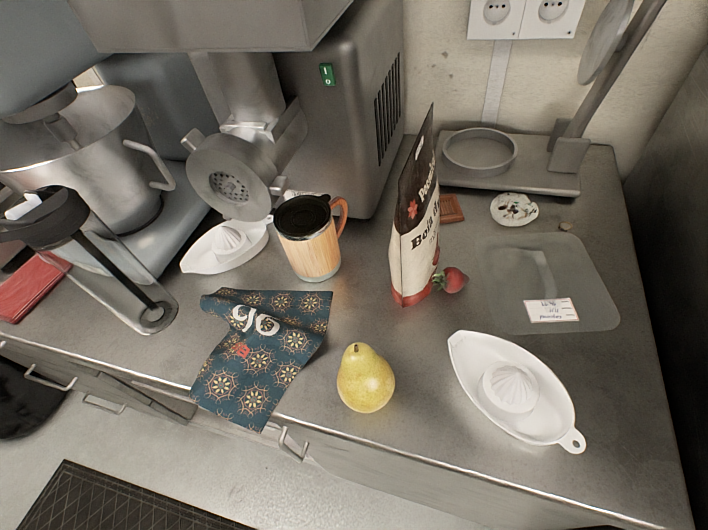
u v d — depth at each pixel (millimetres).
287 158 457
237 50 322
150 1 310
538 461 384
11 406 1280
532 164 650
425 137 411
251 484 1193
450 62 663
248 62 376
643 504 351
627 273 512
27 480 1286
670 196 545
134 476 1252
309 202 532
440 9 603
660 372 425
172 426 1345
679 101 564
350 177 546
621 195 607
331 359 485
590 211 593
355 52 411
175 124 661
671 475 362
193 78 663
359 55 419
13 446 1370
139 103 644
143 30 333
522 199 603
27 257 691
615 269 519
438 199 455
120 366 517
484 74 662
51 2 430
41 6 421
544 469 378
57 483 1264
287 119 447
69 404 1450
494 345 454
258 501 1160
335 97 450
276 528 1109
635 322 466
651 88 605
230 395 445
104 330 560
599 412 406
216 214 703
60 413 1431
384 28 495
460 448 400
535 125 707
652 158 619
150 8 314
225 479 1211
